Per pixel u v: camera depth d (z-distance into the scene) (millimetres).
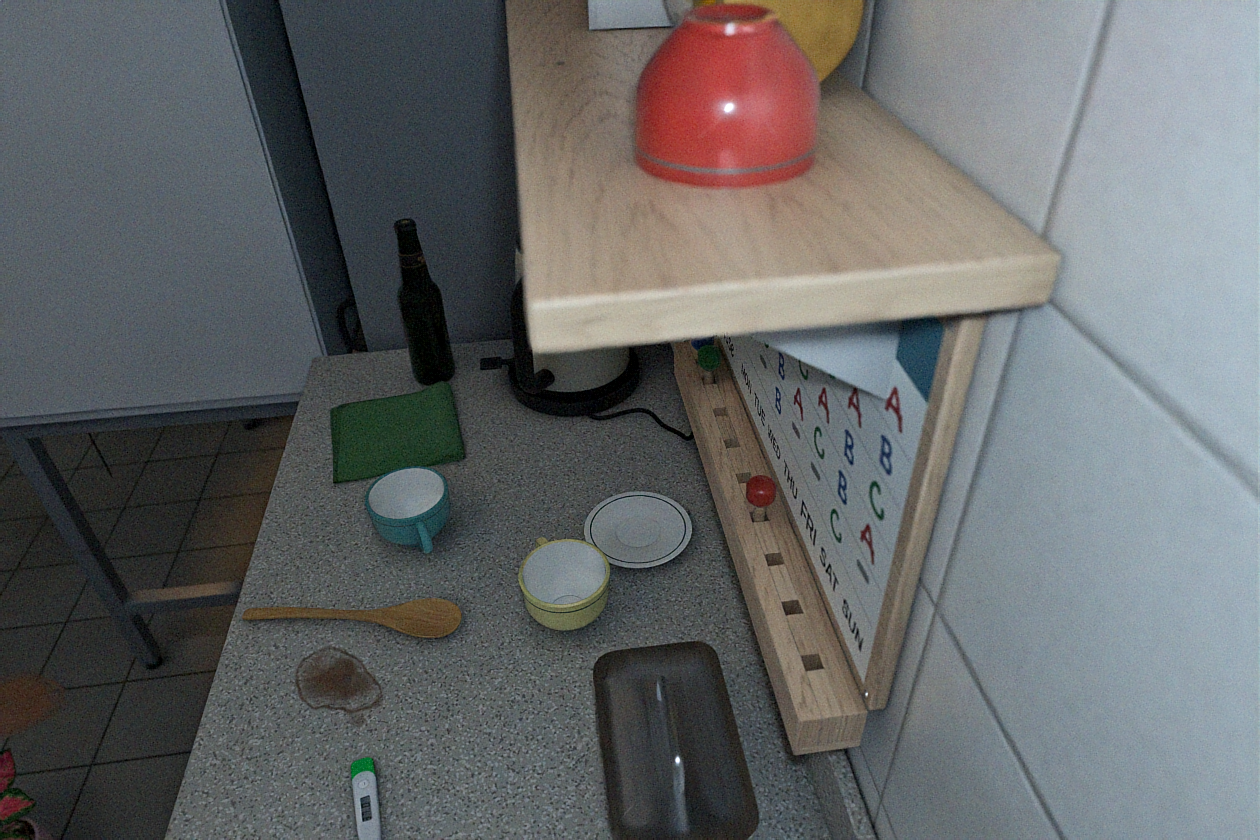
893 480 466
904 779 534
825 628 602
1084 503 321
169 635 1975
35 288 1321
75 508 1634
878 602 508
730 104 354
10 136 1185
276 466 2458
